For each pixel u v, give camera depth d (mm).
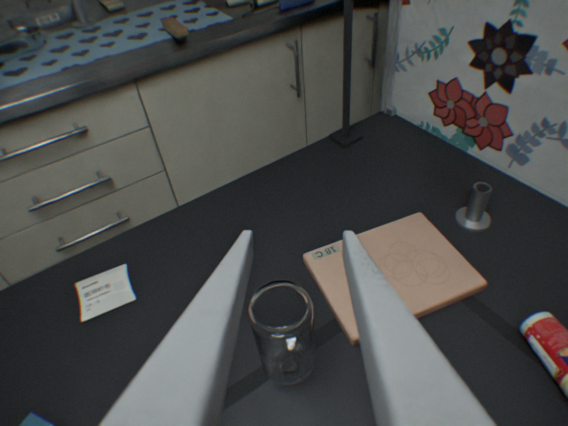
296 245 812
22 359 680
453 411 81
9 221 1049
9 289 786
